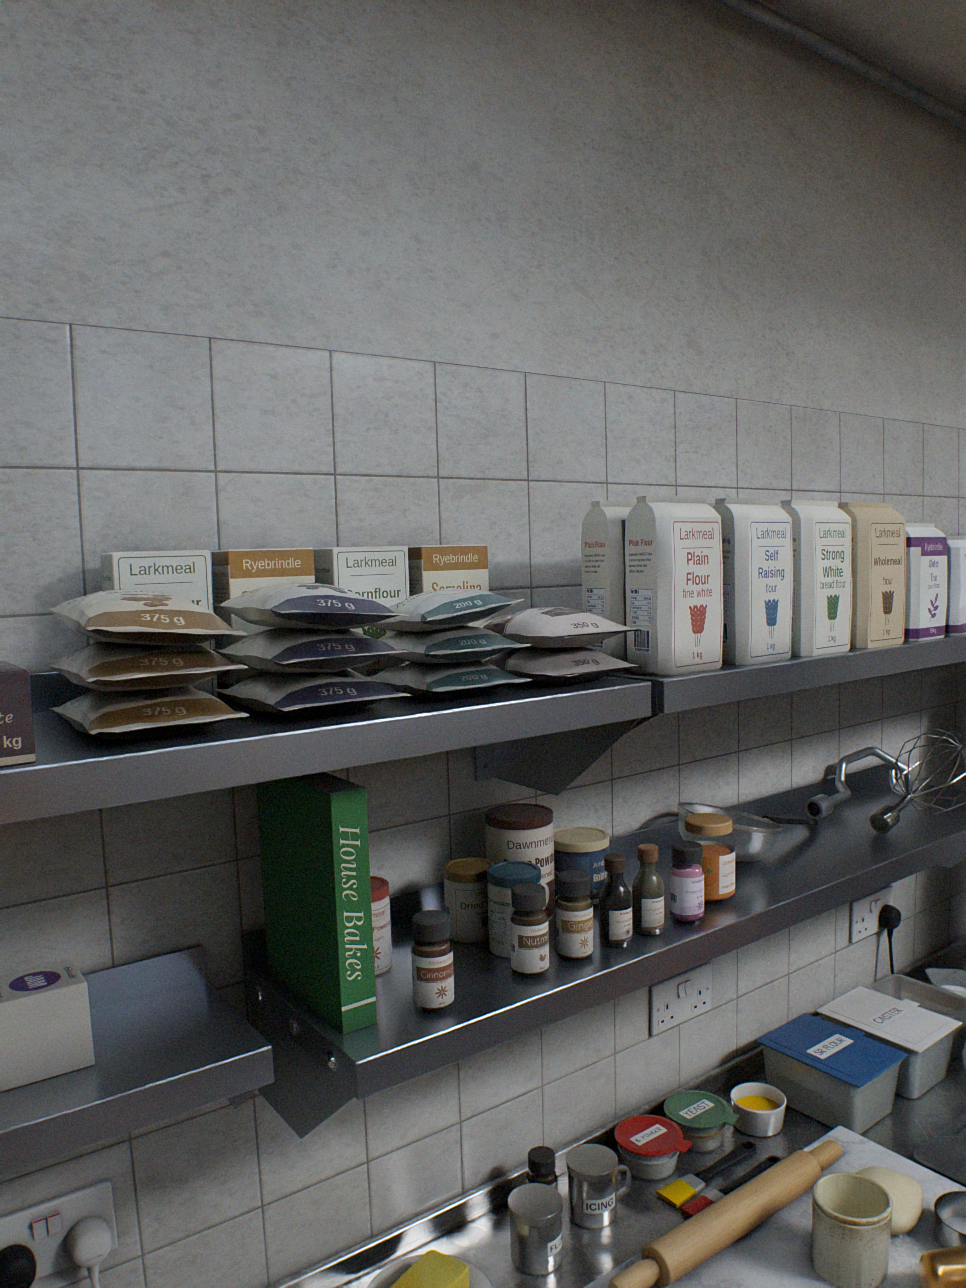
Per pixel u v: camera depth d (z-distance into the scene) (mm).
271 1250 1149
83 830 992
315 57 1090
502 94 1250
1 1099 822
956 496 2001
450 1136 1303
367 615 874
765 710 1653
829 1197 1192
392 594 1105
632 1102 1517
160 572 945
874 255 1776
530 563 1325
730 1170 1406
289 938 1026
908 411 1872
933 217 1896
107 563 934
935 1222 1194
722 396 1540
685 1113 1479
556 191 1314
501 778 1292
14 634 942
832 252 1697
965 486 2022
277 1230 1152
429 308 1204
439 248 1207
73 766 699
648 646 1107
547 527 1339
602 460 1393
